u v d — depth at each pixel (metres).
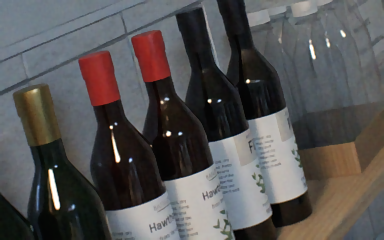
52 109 0.875
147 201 0.979
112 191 0.977
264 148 1.211
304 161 1.377
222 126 1.147
